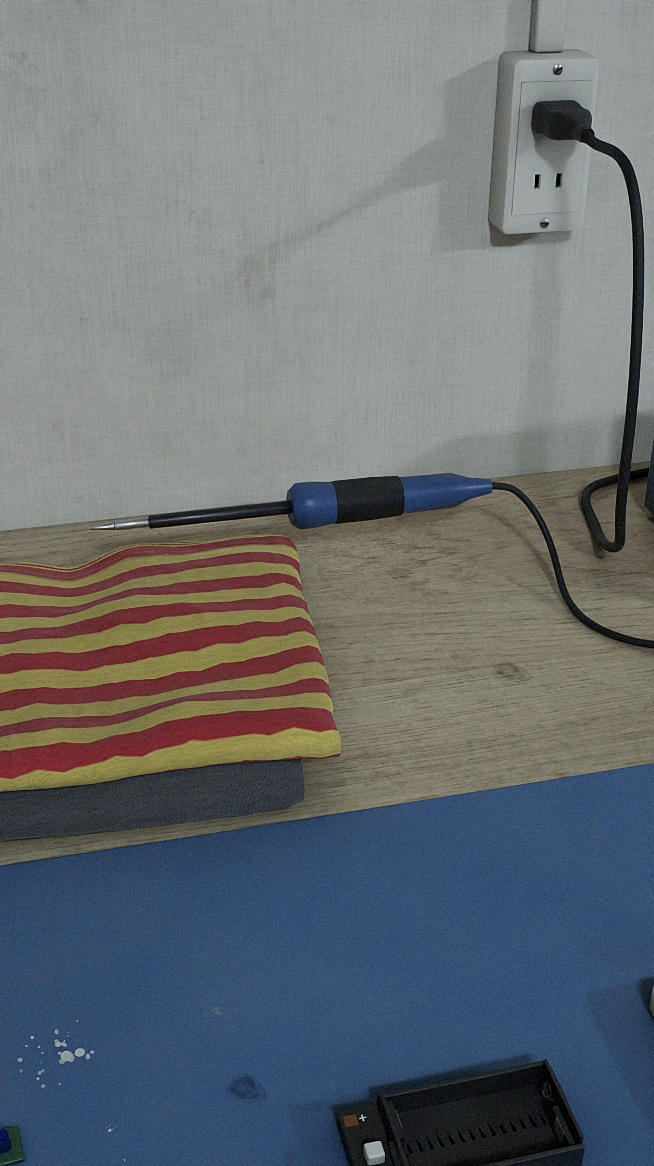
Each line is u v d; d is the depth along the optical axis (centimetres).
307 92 74.9
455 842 60.1
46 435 81.1
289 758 60.9
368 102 76.0
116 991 52.7
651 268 85.4
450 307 83.4
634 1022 51.8
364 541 82.3
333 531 83.3
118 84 72.3
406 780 63.9
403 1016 51.9
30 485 82.5
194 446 83.8
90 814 59.4
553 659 72.3
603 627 74.1
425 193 79.4
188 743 60.0
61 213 74.9
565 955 54.6
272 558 76.2
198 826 61.0
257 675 65.4
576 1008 52.3
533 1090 48.9
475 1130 47.4
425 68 75.8
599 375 88.3
